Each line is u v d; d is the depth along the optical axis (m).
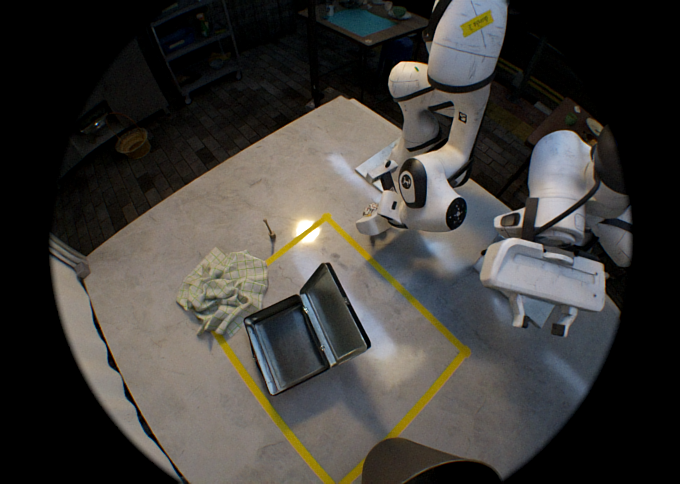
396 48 2.088
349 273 0.782
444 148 0.571
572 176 0.332
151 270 0.772
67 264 0.706
